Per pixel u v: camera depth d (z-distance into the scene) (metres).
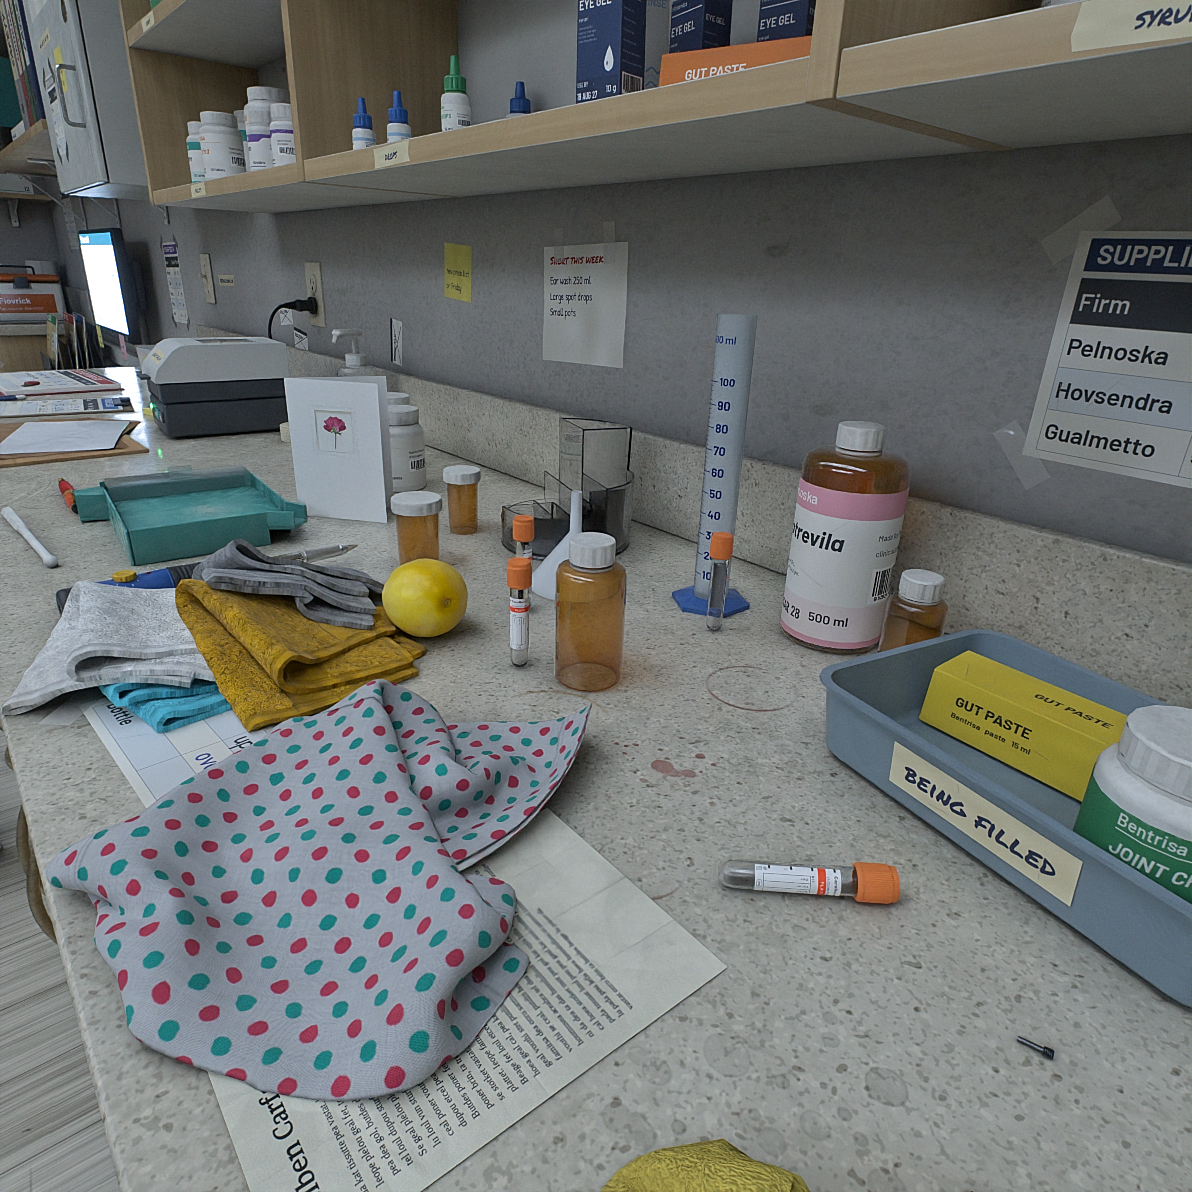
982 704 0.459
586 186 0.862
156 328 2.470
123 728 0.464
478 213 1.026
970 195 0.564
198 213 1.905
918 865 0.378
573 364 0.945
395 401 1.034
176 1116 0.256
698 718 0.497
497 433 1.062
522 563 0.519
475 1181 0.241
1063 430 0.550
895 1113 0.265
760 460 0.744
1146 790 0.324
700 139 0.536
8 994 1.334
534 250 0.954
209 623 0.507
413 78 0.947
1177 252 0.480
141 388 1.666
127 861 0.322
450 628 0.580
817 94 0.407
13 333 3.017
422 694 0.514
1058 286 0.534
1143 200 0.488
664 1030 0.291
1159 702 0.433
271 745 0.405
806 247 0.673
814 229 0.663
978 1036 0.293
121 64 1.399
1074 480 0.552
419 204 1.131
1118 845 0.332
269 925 0.325
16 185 3.211
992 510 0.601
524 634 0.538
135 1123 0.254
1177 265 0.481
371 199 1.124
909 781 0.404
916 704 0.502
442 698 0.510
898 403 0.640
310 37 0.864
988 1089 0.274
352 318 1.381
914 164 0.589
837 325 0.667
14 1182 1.064
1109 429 0.528
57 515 0.840
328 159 0.849
